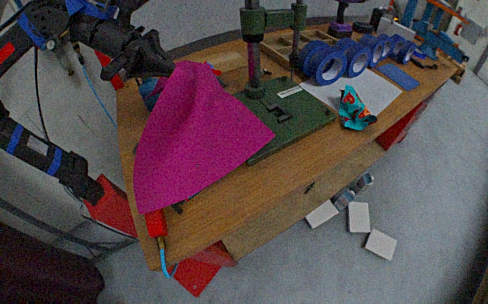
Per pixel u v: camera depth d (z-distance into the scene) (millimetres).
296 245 1135
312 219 1179
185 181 364
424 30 768
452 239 1059
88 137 798
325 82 554
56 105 560
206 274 1015
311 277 1021
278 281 1012
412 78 639
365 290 950
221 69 613
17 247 282
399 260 1035
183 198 345
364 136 452
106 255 998
